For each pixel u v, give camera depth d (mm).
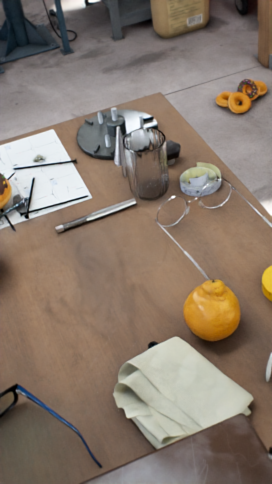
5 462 699
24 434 722
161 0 3162
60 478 679
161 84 2971
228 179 1023
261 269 870
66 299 868
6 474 689
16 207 1016
